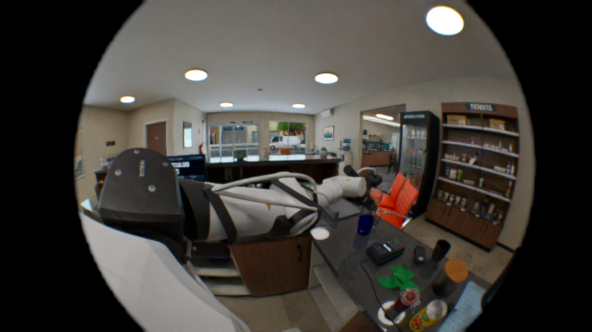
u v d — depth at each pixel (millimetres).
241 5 630
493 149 611
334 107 5418
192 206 123
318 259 794
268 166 1299
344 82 2854
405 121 1987
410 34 818
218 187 155
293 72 2473
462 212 1074
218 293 651
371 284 342
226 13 682
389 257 429
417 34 756
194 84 2269
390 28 864
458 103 1094
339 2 666
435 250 342
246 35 1177
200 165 810
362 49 1473
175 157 726
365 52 1534
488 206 739
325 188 379
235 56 1641
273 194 259
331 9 789
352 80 2681
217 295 686
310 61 2018
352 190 432
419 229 1596
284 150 6983
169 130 2775
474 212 873
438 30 468
